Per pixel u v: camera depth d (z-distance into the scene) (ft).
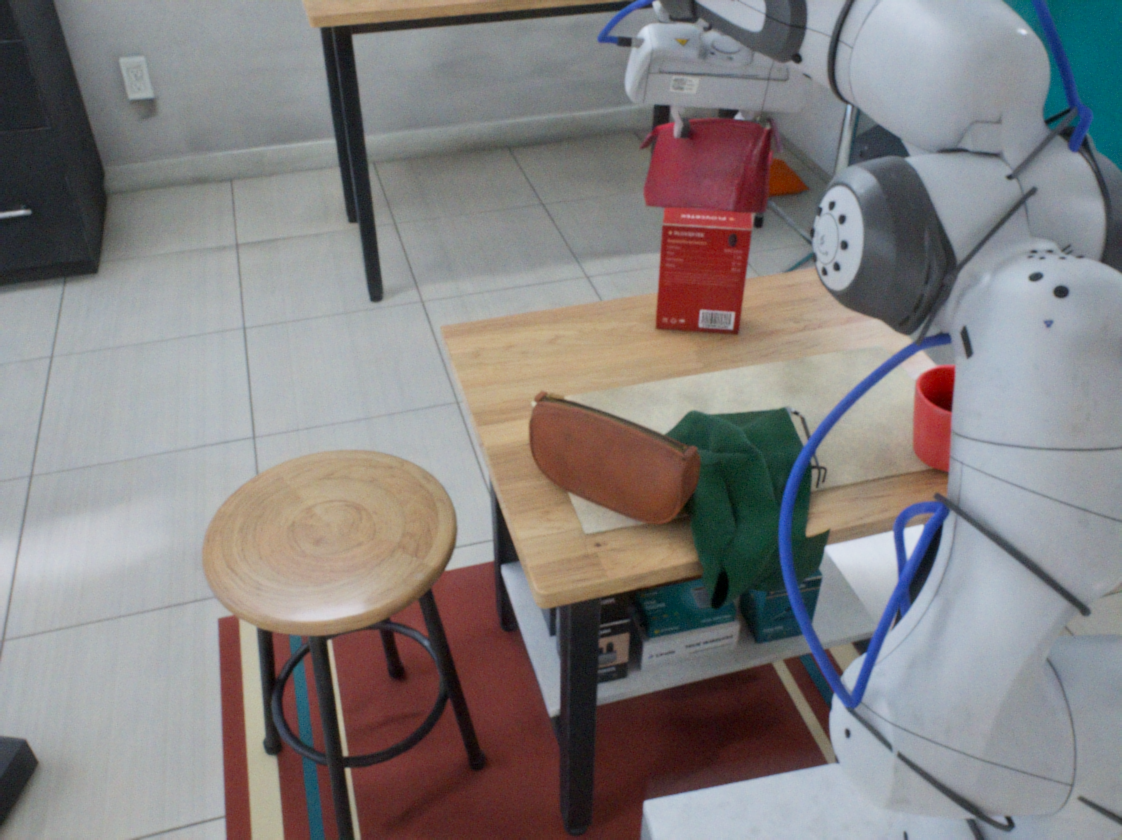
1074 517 1.925
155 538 6.525
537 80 10.992
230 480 6.962
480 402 4.385
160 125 10.162
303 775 5.174
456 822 4.975
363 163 7.975
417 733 4.695
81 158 9.137
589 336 4.788
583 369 4.579
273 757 5.254
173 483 6.936
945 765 2.007
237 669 5.692
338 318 8.567
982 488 2.012
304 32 10.022
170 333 8.380
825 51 2.476
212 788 5.138
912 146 2.378
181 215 10.019
